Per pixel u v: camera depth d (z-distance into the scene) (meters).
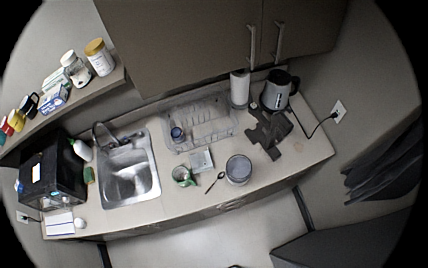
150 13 0.380
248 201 1.481
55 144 0.823
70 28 0.534
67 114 0.907
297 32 0.549
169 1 0.368
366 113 0.627
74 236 0.856
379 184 0.506
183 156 1.029
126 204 0.933
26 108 0.547
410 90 0.339
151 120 1.154
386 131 0.525
